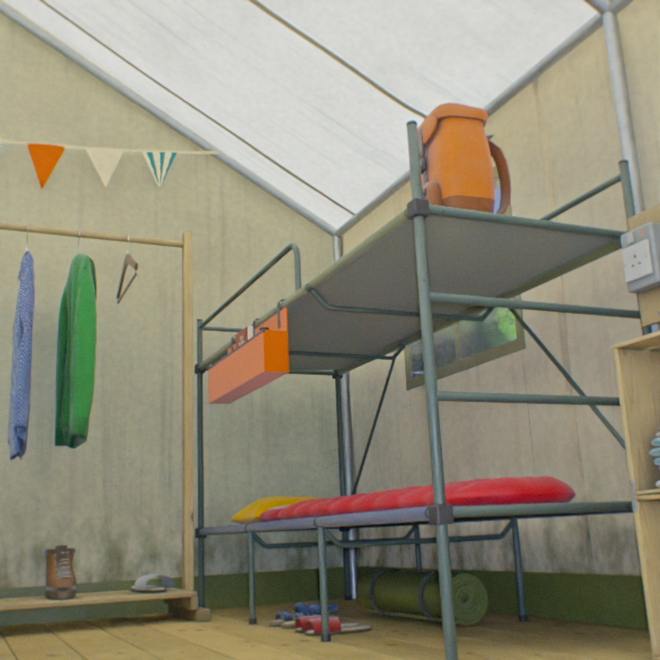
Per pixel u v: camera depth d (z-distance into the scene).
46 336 3.353
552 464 2.496
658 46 2.223
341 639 2.204
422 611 2.506
